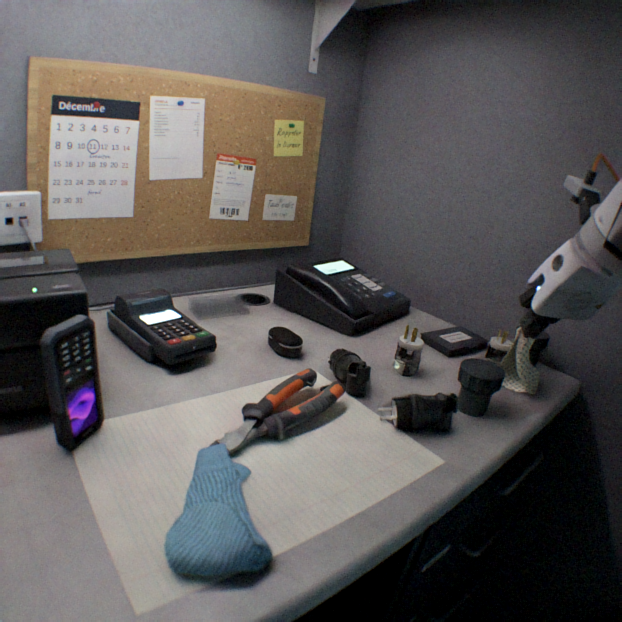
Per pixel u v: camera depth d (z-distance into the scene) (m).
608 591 0.642
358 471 0.418
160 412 0.470
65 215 0.649
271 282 0.962
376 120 0.956
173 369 0.565
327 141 0.964
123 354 0.583
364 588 0.521
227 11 0.708
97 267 0.728
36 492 0.322
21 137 0.573
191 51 0.698
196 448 0.421
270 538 0.325
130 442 0.412
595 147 0.605
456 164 0.818
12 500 0.307
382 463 0.433
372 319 0.772
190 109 0.726
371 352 0.689
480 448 0.469
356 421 0.502
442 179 0.849
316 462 0.425
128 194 0.709
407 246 0.943
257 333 0.709
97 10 0.571
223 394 0.524
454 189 0.831
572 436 0.695
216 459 0.381
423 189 0.888
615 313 0.619
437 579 0.581
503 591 0.825
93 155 0.646
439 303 0.898
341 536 0.335
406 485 0.403
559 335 0.702
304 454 0.435
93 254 0.704
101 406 0.416
